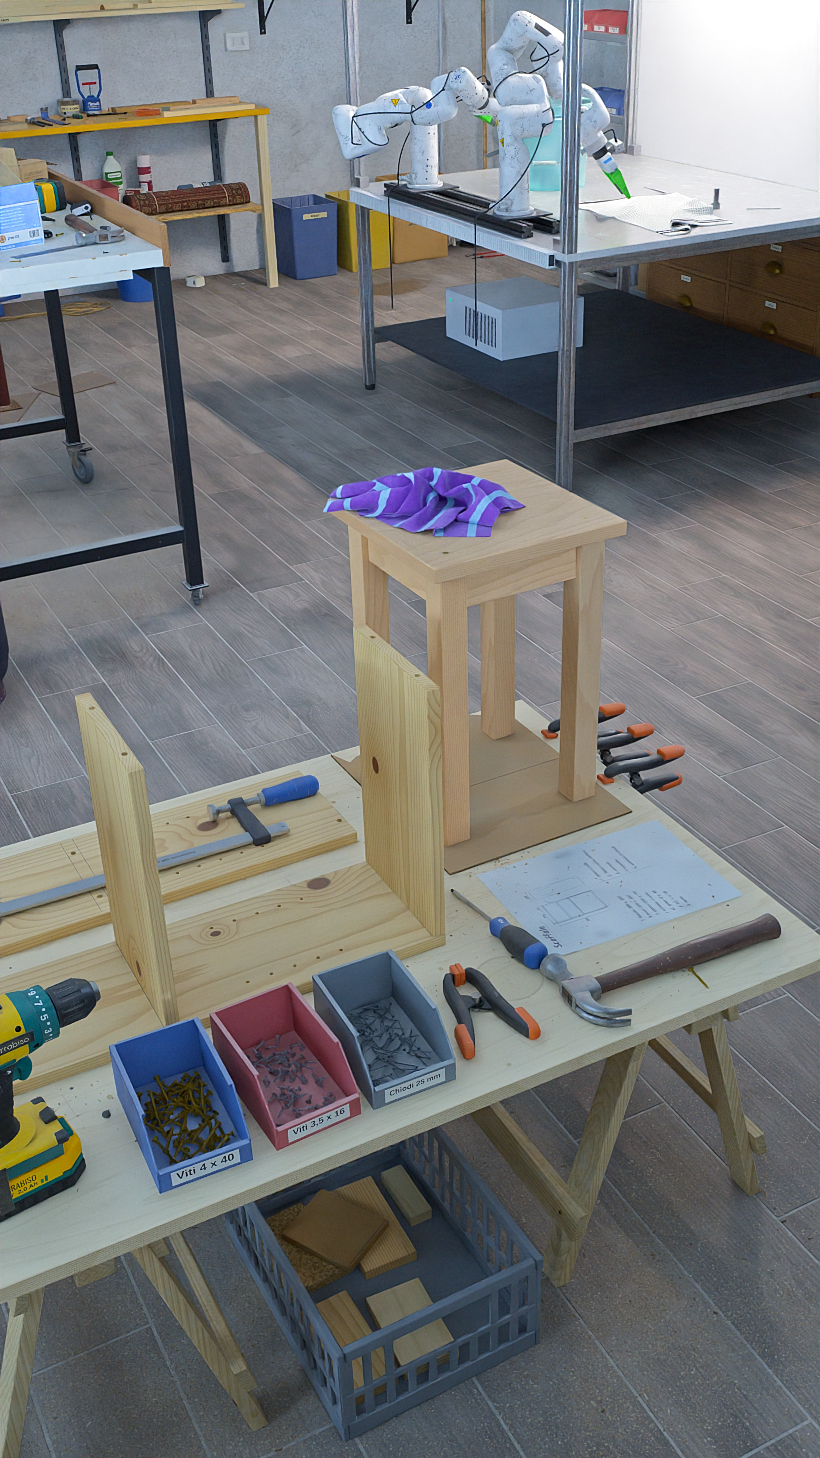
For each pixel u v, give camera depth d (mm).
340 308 6975
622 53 6902
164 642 3877
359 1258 2062
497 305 5257
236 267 7721
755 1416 1871
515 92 4517
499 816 2144
